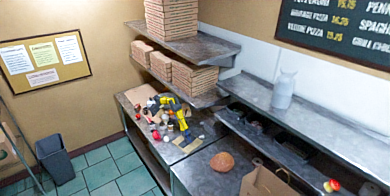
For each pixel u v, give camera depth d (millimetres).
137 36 2881
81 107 2875
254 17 1571
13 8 2044
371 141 1133
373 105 1133
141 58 2484
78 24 2417
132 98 2833
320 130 1210
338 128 1222
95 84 2844
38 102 2541
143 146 3001
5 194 2476
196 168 1874
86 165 3034
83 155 3191
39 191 2700
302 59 1372
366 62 1088
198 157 1977
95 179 2837
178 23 1918
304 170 1341
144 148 2969
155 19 1935
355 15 1064
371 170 979
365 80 1127
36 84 2432
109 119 3212
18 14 2084
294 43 1369
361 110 1187
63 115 2784
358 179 1281
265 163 1909
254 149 1980
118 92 2973
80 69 2635
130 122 3465
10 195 2659
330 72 1257
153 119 2454
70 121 2875
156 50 2397
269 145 1524
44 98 2560
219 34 1934
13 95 2363
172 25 1892
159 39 2000
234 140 2156
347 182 1265
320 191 1219
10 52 2169
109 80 2933
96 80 2828
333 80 1258
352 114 1231
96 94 2915
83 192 2680
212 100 1877
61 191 2695
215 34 1978
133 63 3026
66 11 2297
